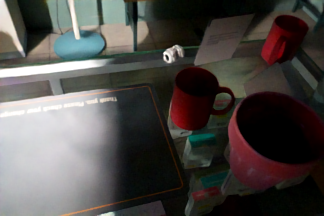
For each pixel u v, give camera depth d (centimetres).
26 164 47.9
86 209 43.6
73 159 49.2
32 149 49.9
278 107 47.9
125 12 228.8
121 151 50.9
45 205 43.6
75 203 44.1
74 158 49.3
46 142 51.0
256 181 44.8
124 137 53.0
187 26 245.3
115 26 237.2
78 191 45.4
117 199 45.1
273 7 270.4
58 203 43.9
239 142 40.2
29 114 54.9
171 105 55.3
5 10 172.7
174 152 51.6
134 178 47.7
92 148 50.9
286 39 65.3
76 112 56.1
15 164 47.7
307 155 43.3
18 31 191.9
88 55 205.9
